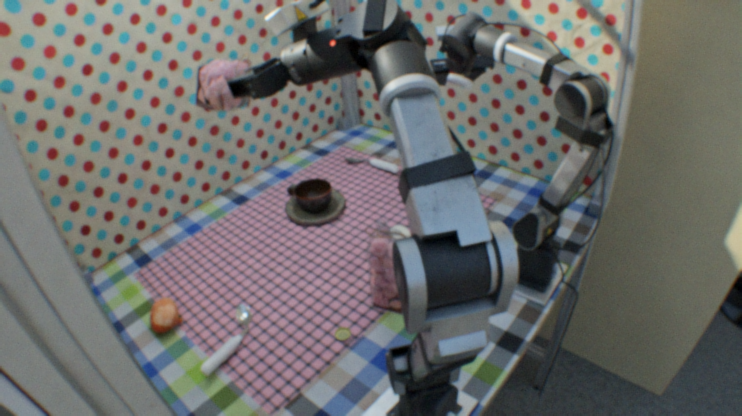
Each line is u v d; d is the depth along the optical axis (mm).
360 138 1478
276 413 678
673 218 1146
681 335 1274
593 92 600
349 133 1516
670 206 1138
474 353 377
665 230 1183
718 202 1013
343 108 1541
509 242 340
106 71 862
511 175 1227
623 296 1403
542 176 1192
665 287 1259
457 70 871
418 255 333
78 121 849
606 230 1347
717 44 842
